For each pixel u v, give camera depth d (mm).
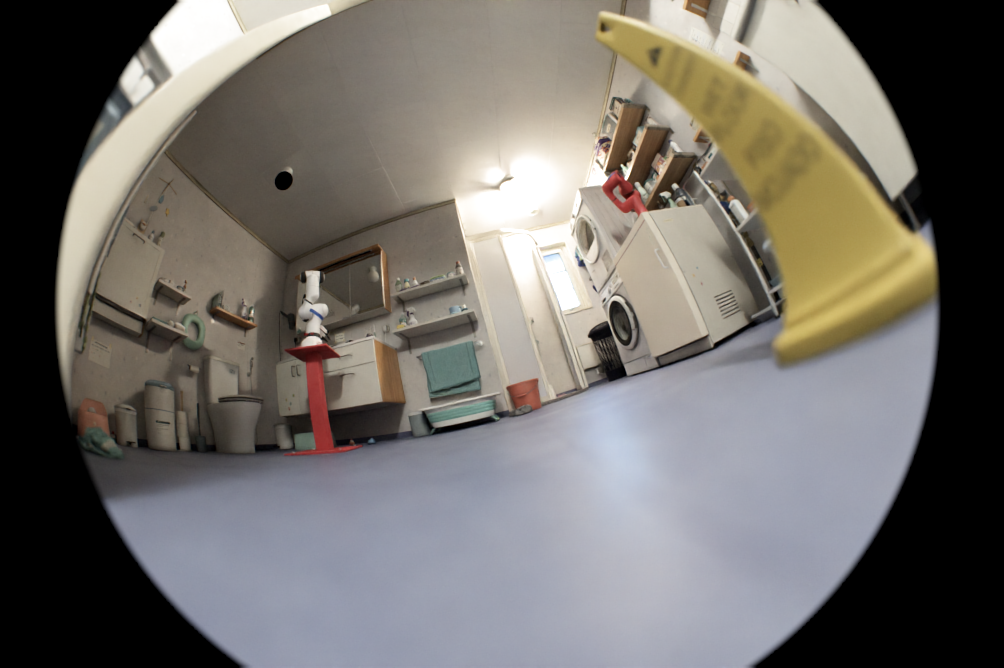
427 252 2830
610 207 2153
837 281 138
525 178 3021
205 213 1467
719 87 235
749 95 188
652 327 1603
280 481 401
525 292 3678
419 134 2102
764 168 227
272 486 342
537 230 4026
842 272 128
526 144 2528
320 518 207
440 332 2507
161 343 883
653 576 63
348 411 2118
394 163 2322
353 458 887
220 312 1585
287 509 221
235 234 1955
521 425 1081
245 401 1289
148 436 468
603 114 2208
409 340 2492
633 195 1640
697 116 318
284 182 1762
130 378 498
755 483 83
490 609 71
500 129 2281
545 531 149
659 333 1530
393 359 2319
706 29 626
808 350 181
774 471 79
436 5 999
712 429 207
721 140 291
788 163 179
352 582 90
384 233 2978
